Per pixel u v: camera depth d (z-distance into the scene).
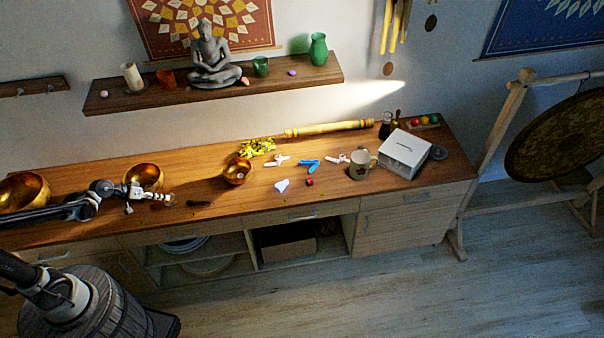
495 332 2.091
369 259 2.413
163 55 1.586
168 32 1.514
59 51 1.504
